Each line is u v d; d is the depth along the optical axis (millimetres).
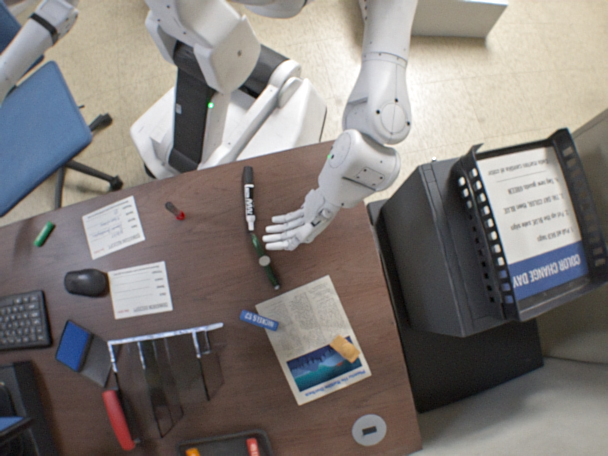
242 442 875
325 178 712
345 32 1879
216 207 967
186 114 1130
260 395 898
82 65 1824
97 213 955
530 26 1943
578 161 756
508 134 1817
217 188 975
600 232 731
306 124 1446
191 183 975
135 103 1791
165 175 1406
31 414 798
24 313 886
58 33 809
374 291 945
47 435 830
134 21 1871
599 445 566
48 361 889
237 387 900
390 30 664
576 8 2000
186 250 948
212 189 974
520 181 799
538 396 960
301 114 1398
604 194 880
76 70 1819
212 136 1195
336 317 933
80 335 892
